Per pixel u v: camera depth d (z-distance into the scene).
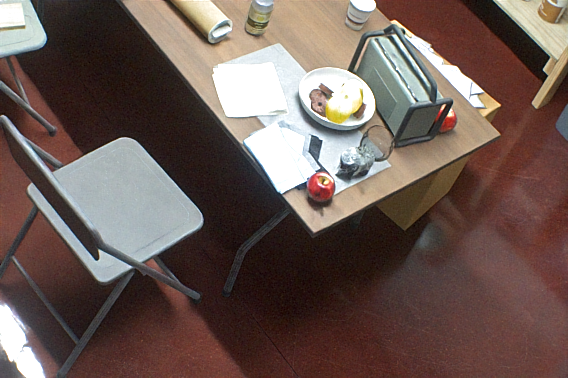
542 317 3.287
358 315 3.093
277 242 3.193
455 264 3.335
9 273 2.845
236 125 2.462
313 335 3.001
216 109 2.479
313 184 2.320
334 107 2.464
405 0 4.224
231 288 2.979
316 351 2.967
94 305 2.860
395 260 3.276
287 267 3.140
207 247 3.106
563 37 3.900
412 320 3.136
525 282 3.368
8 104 3.258
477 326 3.189
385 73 2.538
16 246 2.703
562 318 3.308
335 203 2.385
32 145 2.431
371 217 3.369
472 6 4.341
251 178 3.337
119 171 2.642
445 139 2.636
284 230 3.232
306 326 3.015
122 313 2.869
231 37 2.668
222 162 3.348
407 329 3.108
